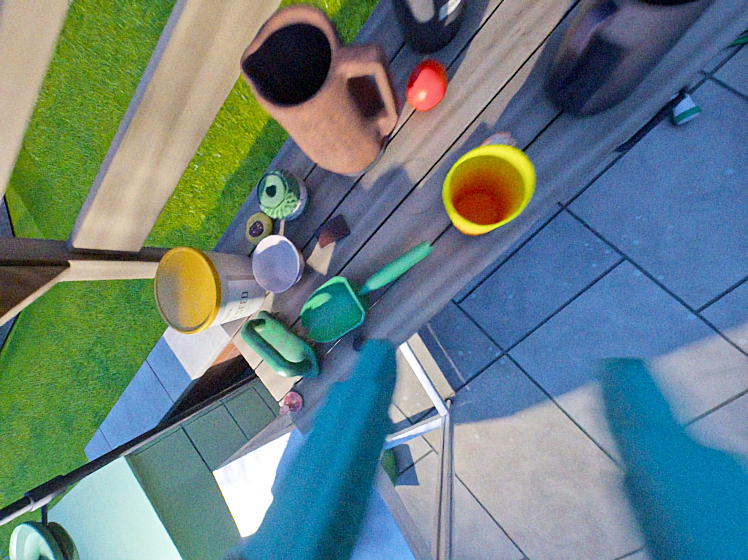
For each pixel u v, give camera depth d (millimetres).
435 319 1189
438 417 1078
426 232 382
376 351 94
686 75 282
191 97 323
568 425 1037
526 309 1065
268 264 450
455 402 1178
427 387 1077
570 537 1055
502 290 1091
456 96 359
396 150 391
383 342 99
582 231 990
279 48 268
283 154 456
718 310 877
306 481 60
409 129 383
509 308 1086
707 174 869
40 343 2554
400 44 380
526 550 1112
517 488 1111
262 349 388
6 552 3070
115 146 312
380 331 413
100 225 357
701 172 873
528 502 1100
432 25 317
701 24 276
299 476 61
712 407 894
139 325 2033
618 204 950
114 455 537
